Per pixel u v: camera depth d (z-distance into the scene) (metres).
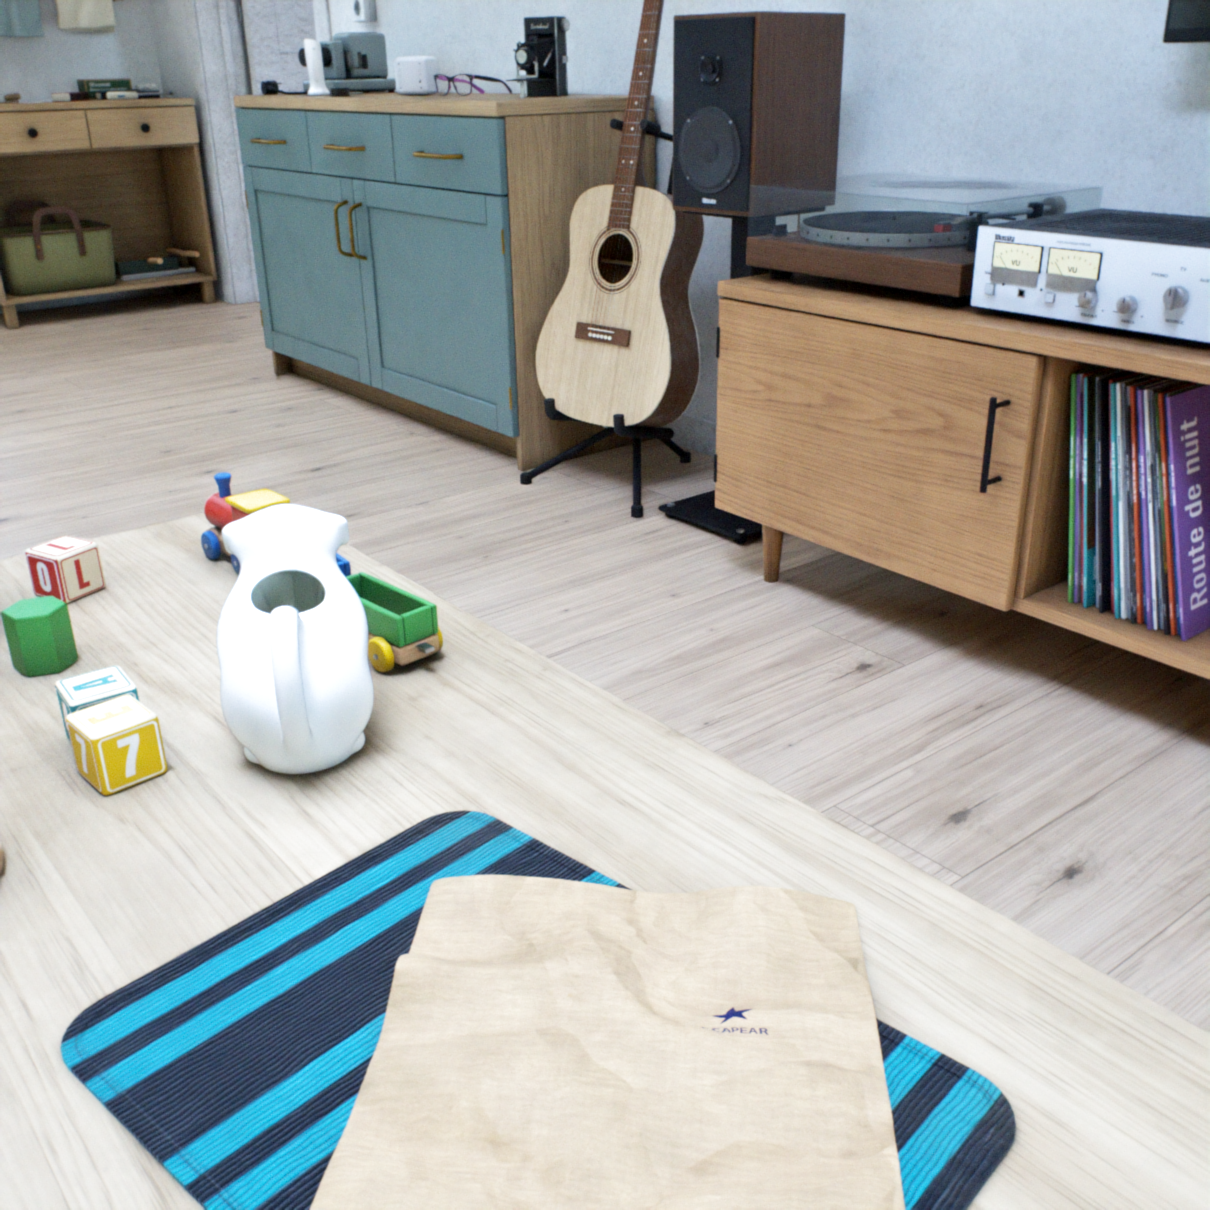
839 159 2.395
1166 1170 0.464
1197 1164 0.466
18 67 4.543
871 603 2.101
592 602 2.124
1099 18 1.932
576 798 0.705
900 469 1.818
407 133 2.774
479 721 0.789
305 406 3.381
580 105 2.609
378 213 2.979
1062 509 1.726
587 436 2.900
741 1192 0.443
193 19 4.458
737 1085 0.483
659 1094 0.478
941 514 1.781
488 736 0.771
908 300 1.822
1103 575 1.671
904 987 0.557
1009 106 2.089
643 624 2.037
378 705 0.811
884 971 0.567
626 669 1.887
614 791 0.711
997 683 1.826
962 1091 0.497
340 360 3.332
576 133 2.624
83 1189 0.464
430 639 0.856
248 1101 0.499
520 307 2.671
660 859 0.650
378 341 3.138
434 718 0.794
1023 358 1.609
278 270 3.498
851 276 1.859
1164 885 1.377
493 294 2.677
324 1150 0.475
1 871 0.649
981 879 1.392
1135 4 1.884
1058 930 1.309
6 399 3.507
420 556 2.335
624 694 1.813
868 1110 0.478
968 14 2.103
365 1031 0.534
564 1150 0.459
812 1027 0.516
